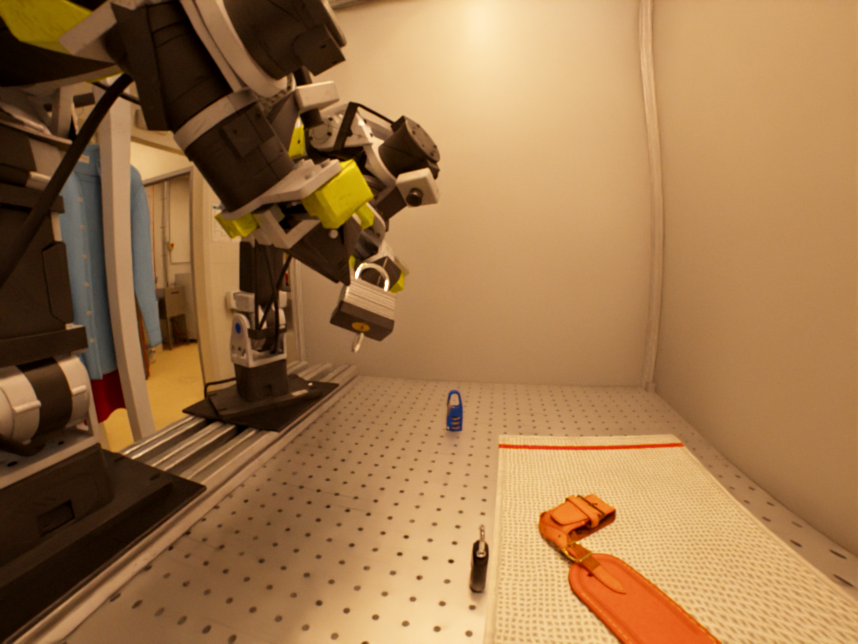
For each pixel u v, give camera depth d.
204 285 2.689
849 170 0.266
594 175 0.678
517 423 0.588
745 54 0.367
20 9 0.128
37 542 0.222
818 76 0.295
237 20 0.133
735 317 0.409
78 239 0.823
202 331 2.763
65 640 0.209
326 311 0.854
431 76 0.715
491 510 0.369
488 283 0.763
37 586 0.203
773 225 0.333
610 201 0.680
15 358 0.203
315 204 0.170
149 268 1.118
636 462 0.430
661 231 0.647
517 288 0.751
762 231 0.350
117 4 0.125
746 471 0.363
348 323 0.287
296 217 0.206
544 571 0.271
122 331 0.859
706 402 0.474
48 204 0.183
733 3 0.390
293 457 0.481
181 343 5.085
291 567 0.280
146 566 0.257
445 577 0.276
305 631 0.215
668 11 0.521
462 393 0.737
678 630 0.199
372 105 0.753
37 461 0.224
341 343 0.859
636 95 0.626
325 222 0.178
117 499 0.270
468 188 0.740
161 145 2.089
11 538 0.212
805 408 0.293
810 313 0.290
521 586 0.257
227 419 0.491
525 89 0.678
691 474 0.381
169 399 2.819
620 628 0.203
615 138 0.654
